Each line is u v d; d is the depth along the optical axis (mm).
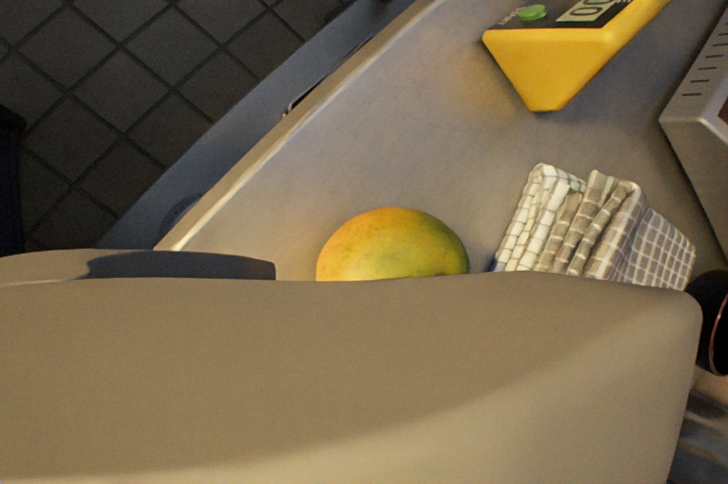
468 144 310
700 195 420
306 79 920
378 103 277
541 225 315
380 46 273
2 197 792
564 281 56
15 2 833
